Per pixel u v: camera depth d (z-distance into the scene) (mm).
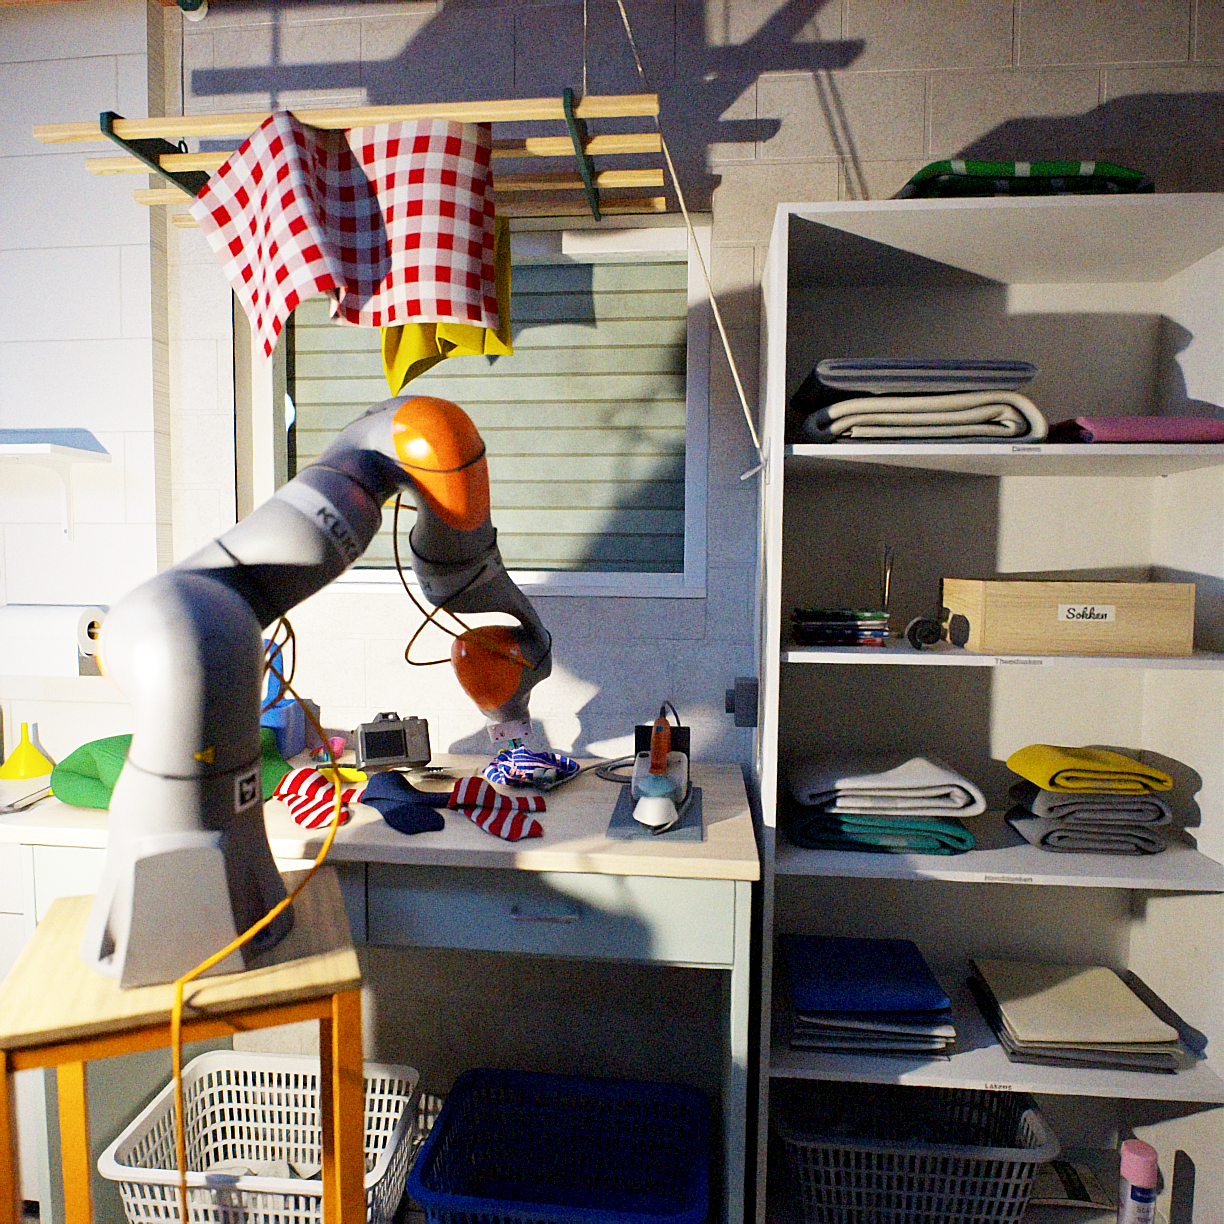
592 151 1386
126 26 1778
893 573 1735
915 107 1686
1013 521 1704
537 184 1514
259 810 1044
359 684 1884
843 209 1333
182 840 940
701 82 1726
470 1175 1705
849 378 1393
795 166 1716
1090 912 1739
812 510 1743
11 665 1770
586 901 1272
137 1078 1629
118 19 1779
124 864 957
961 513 1713
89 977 933
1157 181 1648
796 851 1490
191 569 1043
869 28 1684
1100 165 1352
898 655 1383
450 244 1287
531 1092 1746
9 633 1762
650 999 1863
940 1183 1547
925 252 1508
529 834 1312
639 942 1268
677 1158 1704
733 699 1608
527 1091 1907
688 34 1721
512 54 1759
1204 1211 1451
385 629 1869
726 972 1557
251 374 1946
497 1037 1906
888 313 1702
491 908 1288
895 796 1484
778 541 1377
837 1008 1470
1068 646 1393
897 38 1680
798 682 1769
